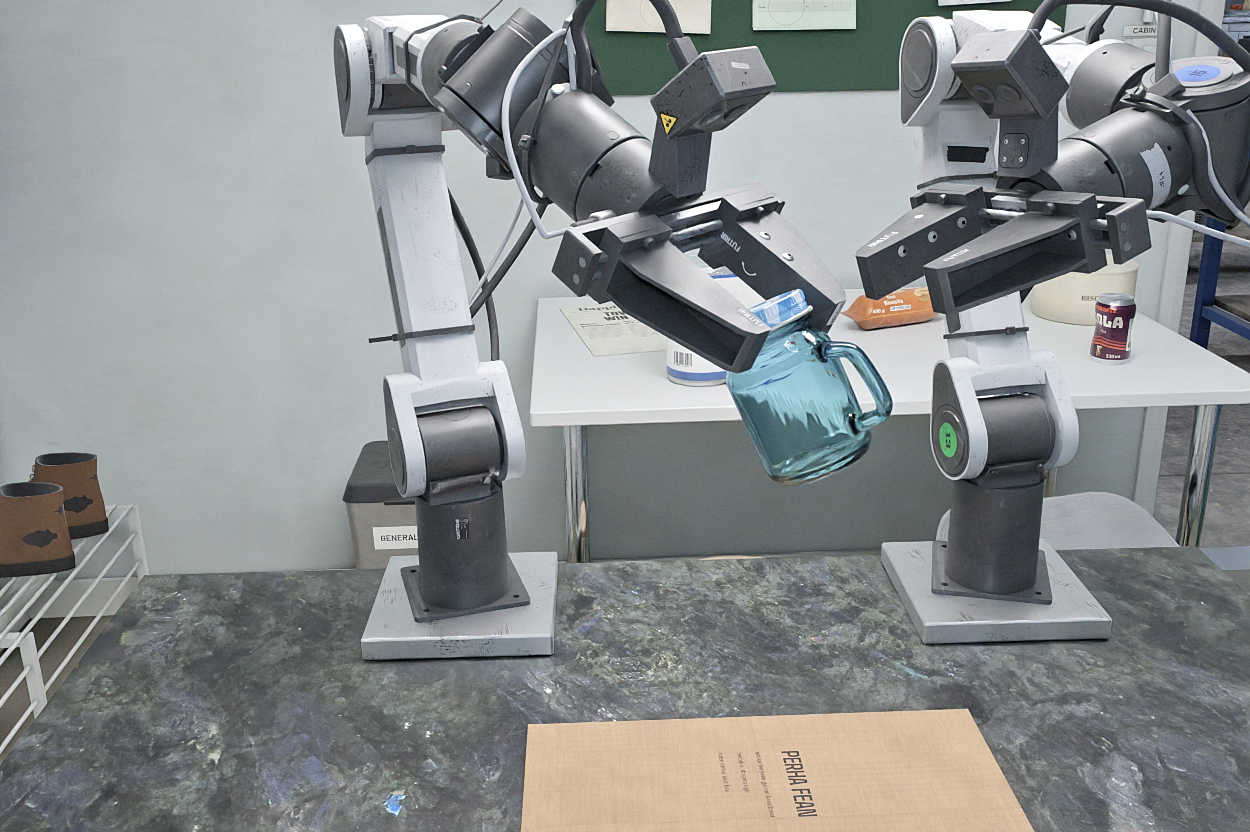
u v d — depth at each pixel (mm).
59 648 2662
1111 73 723
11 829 719
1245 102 659
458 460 886
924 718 805
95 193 2493
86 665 894
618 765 762
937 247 654
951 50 873
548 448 2730
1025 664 874
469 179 2521
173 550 2768
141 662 897
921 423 2754
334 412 2676
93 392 2634
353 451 2709
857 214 2586
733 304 564
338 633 933
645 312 575
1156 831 700
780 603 966
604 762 765
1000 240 594
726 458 2759
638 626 935
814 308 603
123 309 2576
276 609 971
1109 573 1006
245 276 2566
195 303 2580
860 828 701
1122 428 2783
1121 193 637
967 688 845
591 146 614
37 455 2676
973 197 657
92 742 802
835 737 787
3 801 744
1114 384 1969
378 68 844
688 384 1992
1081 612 908
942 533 1982
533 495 2766
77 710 838
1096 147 641
